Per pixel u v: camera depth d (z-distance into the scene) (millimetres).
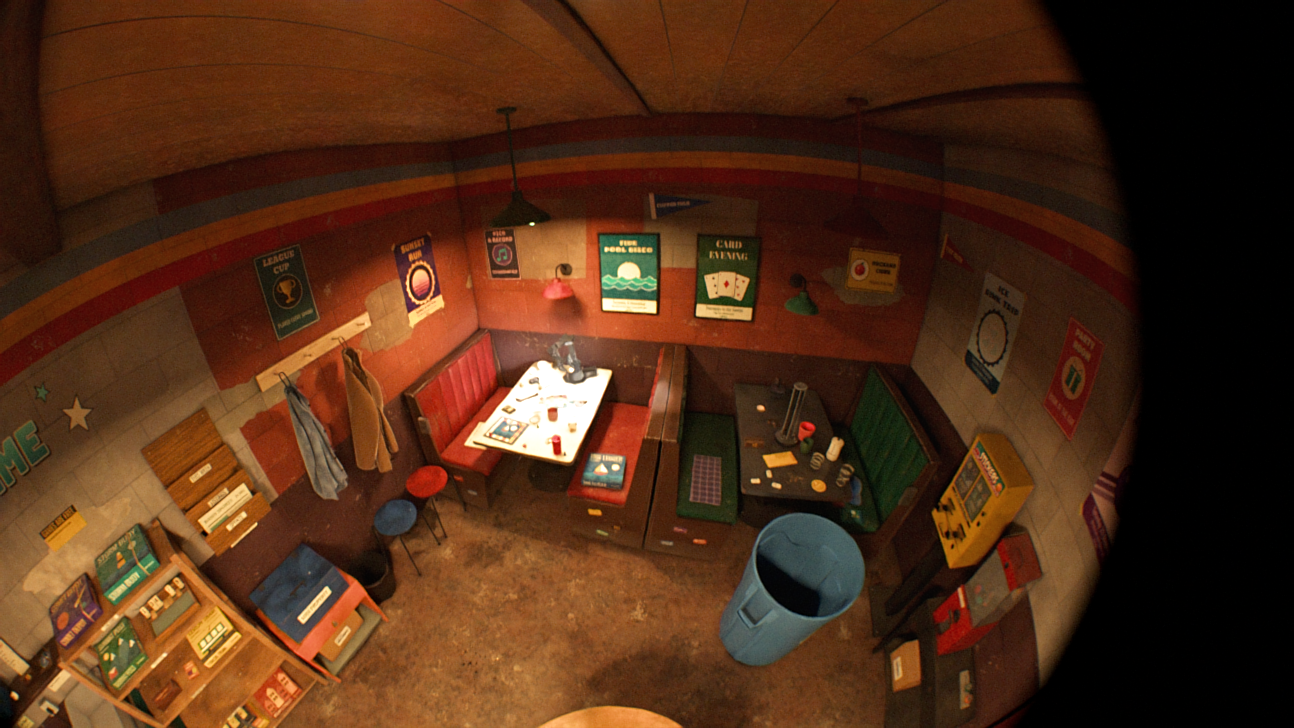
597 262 2762
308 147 1632
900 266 1679
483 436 2524
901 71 503
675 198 2300
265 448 1646
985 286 960
